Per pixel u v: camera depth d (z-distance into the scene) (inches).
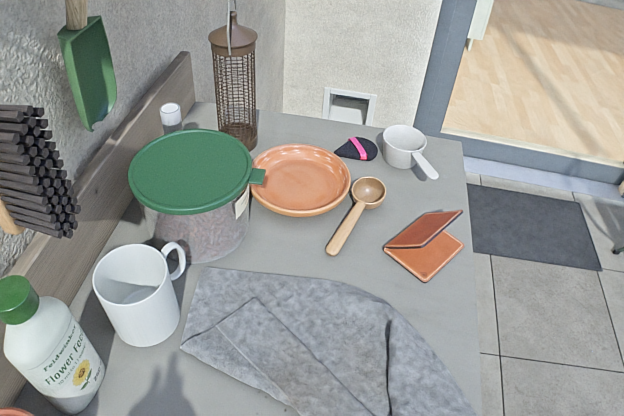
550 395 54.27
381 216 27.24
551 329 61.28
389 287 23.69
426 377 19.49
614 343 59.75
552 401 53.69
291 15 69.90
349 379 19.88
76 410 17.80
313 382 19.30
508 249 71.31
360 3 66.47
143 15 26.94
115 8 23.66
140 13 26.52
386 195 28.54
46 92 19.50
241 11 47.00
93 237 23.20
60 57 19.97
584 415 52.34
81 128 22.93
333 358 20.57
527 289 66.15
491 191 80.89
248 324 21.29
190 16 34.18
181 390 19.23
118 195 25.26
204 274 23.50
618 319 62.64
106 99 21.99
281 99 79.82
